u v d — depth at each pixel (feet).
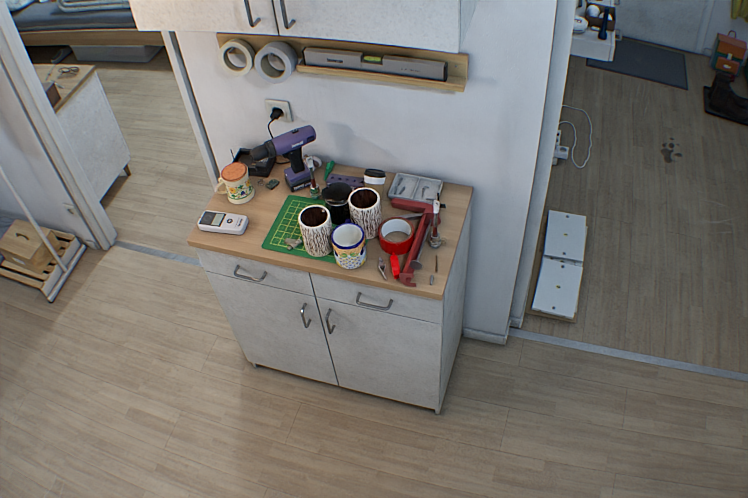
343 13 3.937
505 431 7.561
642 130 10.896
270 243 5.950
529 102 5.205
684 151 10.492
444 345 6.554
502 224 6.545
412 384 7.168
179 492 7.294
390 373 7.109
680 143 10.632
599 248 9.241
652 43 12.809
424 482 7.232
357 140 6.232
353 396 8.040
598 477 7.032
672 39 12.496
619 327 8.345
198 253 6.314
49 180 8.765
